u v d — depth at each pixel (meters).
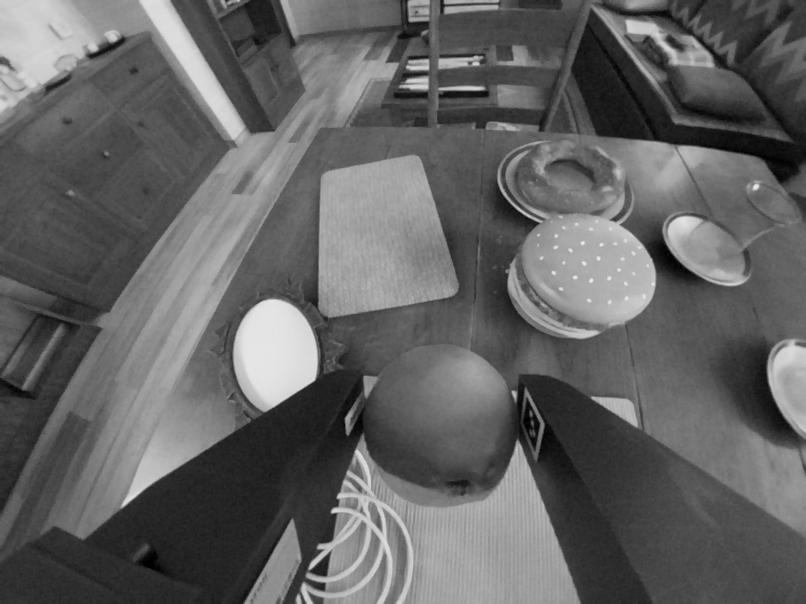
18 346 1.110
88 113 1.037
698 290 0.255
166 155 1.443
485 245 0.314
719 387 0.208
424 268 0.302
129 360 1.113
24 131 0.836
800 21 0.734
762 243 0.270
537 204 0.305
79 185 1.061
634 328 0.245
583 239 0.209
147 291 1.302
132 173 1.281
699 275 0.243
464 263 0.305
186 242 1.446
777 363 0.200
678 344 0.232
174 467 0.229
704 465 0.182
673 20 1.419
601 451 0.051
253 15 1.716
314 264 0.329
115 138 1.170
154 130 1.353
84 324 1.135
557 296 0.198
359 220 0.351
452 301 0.283
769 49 0.842
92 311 1.284
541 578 0.163
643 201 0.321
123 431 0.956
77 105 0.989
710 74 0.865
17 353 1.048
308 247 0.344
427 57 1.264
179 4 1.218
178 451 0.236
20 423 0.897
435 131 0.441
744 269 0.241
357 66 2.377
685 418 0.202
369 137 0.454
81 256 1.113
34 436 0.948
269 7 1.660
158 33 1.216
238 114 1.841
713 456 0.184
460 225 0.333
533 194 0.303
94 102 1.050
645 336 0.240
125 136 1.213
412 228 0.334
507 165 0.352
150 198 1.398
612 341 0.242
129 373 1.081
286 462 0.054
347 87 2.166
